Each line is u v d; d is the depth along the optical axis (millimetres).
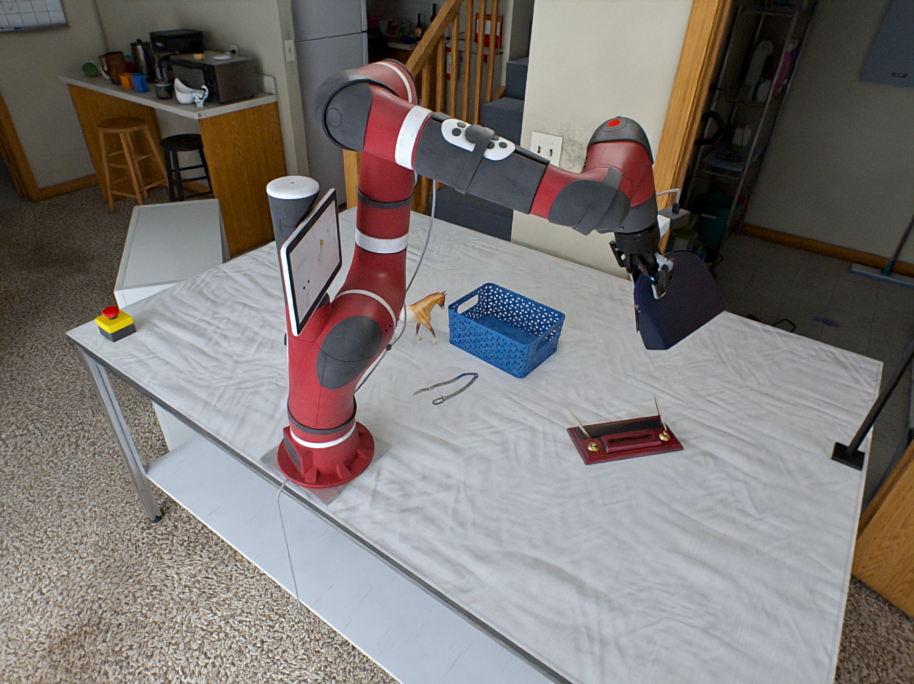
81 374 2772
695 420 1410
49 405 2590
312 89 3850
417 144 825
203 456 2063
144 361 1538
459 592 1026
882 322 3355
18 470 2282
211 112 3315
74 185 4615
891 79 3356
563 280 1962
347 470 1214
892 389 1193
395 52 5435
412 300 1829
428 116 828
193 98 3302
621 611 1005
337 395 1084
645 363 1593
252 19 3469
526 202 820
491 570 1063
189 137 3800
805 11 3186
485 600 1015
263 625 1805
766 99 3193
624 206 808
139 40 3715
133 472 1939
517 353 1478
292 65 3535
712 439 1358
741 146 3670
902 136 3534
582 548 1106
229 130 3455
